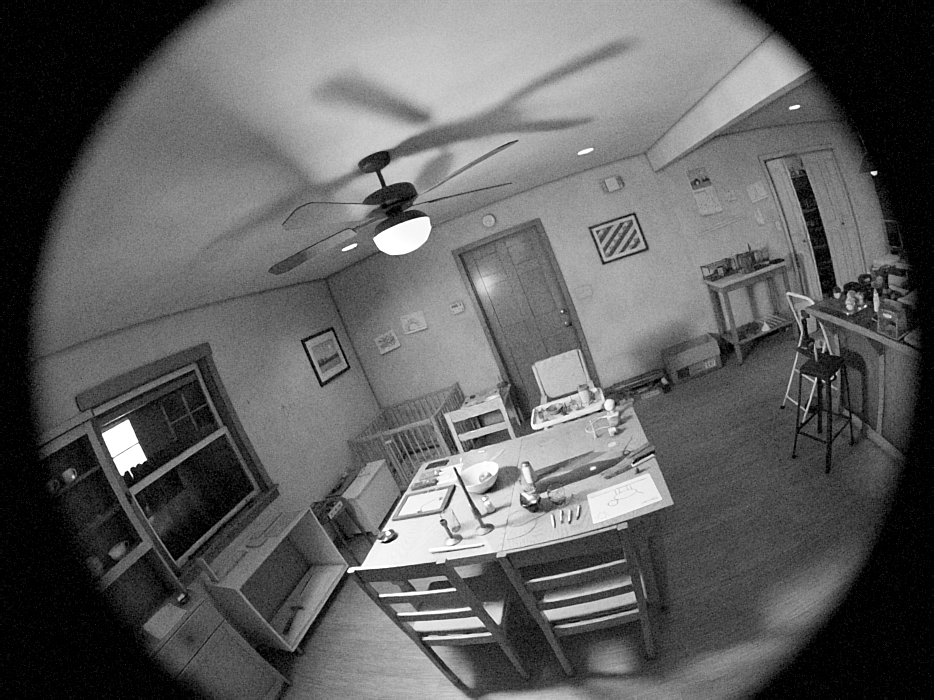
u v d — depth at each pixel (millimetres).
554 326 4529
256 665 1508
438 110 1384
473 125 1691
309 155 1313
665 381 3950
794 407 2498
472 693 1445
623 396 4213
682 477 2534
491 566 2484
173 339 2391
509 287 4516
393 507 3847
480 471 2145
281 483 3038
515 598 1746
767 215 3638
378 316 4788
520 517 1677
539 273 4419
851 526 1200
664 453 2932
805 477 1789
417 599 1343
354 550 3235
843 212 3327
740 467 2280
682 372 3933
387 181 2095
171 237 1285
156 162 749
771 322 3646
